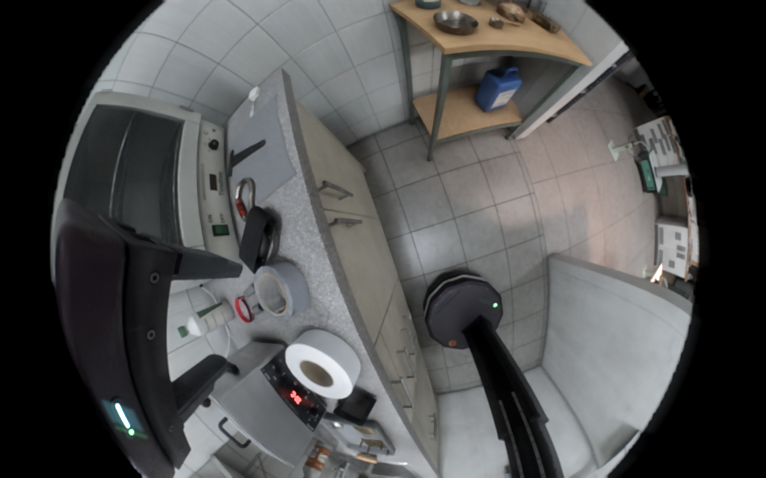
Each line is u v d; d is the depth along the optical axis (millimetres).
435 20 149
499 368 455
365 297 444
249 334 382
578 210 694
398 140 1017
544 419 171
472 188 944
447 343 885
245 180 272
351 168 728
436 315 879
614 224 528
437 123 556
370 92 642
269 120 253
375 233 781
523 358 971
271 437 165
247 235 252
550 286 836
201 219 236
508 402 308
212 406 242
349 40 318
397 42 356
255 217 240
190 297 347
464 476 362
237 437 237
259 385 217
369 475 498
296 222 266
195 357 284
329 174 458
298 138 260
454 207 998
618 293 232
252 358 265
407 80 561
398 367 505
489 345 596
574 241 742
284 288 239
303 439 218
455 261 1049
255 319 353
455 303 840
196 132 200
